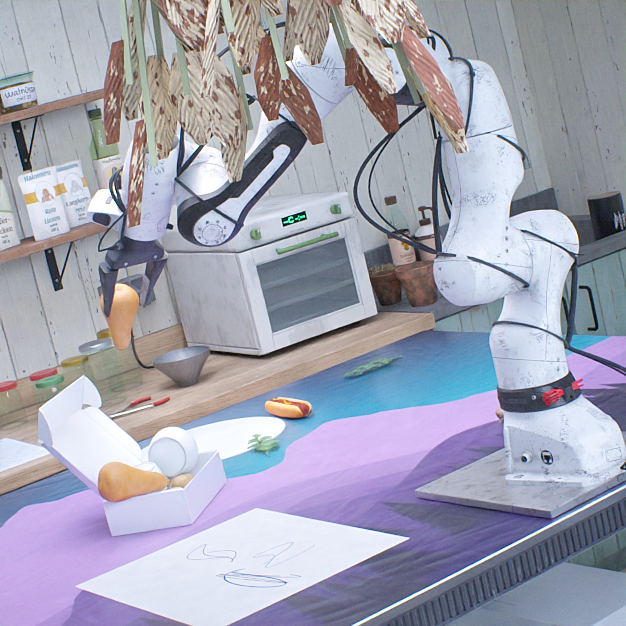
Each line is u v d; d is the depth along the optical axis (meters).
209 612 2.272
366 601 2.171
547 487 2.414
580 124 4.795
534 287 2.453
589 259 4.278
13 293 4.012
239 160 0.445
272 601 2.257
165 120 0.437
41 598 2.510
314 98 2.470
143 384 3.945
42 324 4.057
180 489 2.708
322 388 3.483
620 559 4.457
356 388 3.408
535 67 4.880
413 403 3.168
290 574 2.351
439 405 3.104
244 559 2.469
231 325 3.962
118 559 2.620
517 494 2.417
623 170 4.704
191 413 3.592
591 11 4.617
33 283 4.042
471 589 2.173
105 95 0.407
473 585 2.179
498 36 4.860
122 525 2.745
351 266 3.994
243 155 0.443
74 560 2.670
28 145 4.028
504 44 4.875
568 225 2.479
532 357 2.437
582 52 4.697
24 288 4.028
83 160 4.112
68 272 4.094
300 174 4.474
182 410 3.579
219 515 2.733
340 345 3.842
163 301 4.245
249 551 2.502
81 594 2.485
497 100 2.392
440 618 2.143
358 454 2.902
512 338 2.442
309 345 3.930
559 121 4.865
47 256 4.054
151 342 4.201
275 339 3.886
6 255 3.784
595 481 2.376
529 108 4.930
